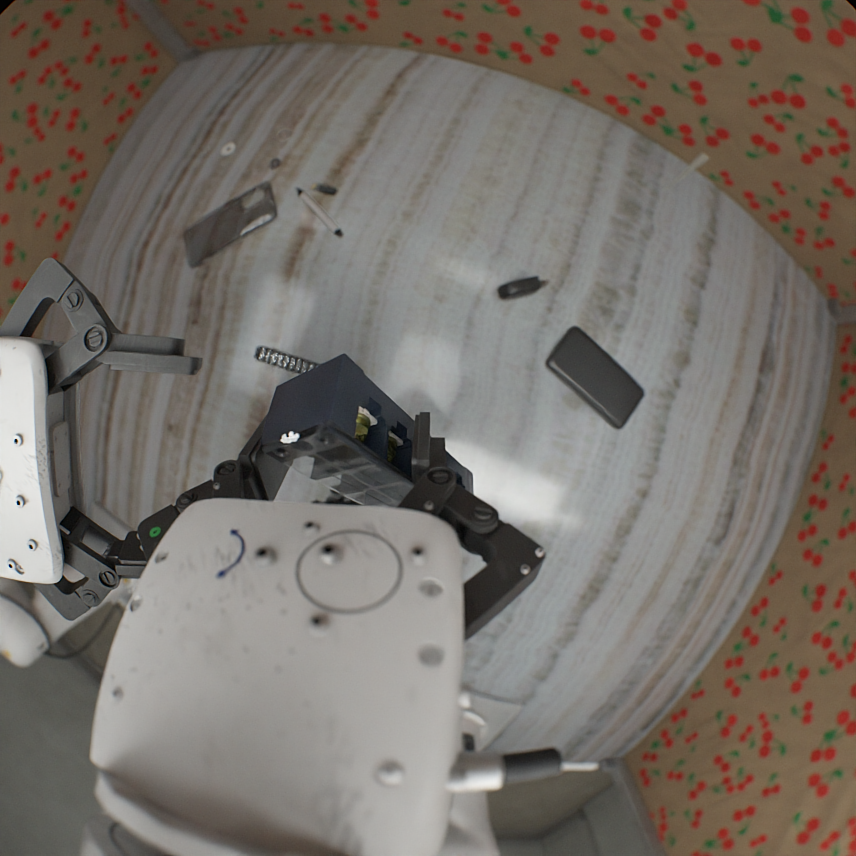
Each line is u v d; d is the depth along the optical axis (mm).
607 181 393
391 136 394
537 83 369
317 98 383
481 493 453
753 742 274
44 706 982
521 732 511
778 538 454
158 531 108
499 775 54
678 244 401
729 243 394
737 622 474
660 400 432
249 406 447
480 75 372
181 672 54
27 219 276
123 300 430
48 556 76
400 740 51
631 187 393
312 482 457
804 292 393
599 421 438
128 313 432
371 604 77
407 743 51
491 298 423
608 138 381
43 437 74
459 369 435
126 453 462
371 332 432
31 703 902
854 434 331
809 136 157
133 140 384
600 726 510
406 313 428
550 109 378
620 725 510
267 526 96
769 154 240
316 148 397
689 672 492
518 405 438
